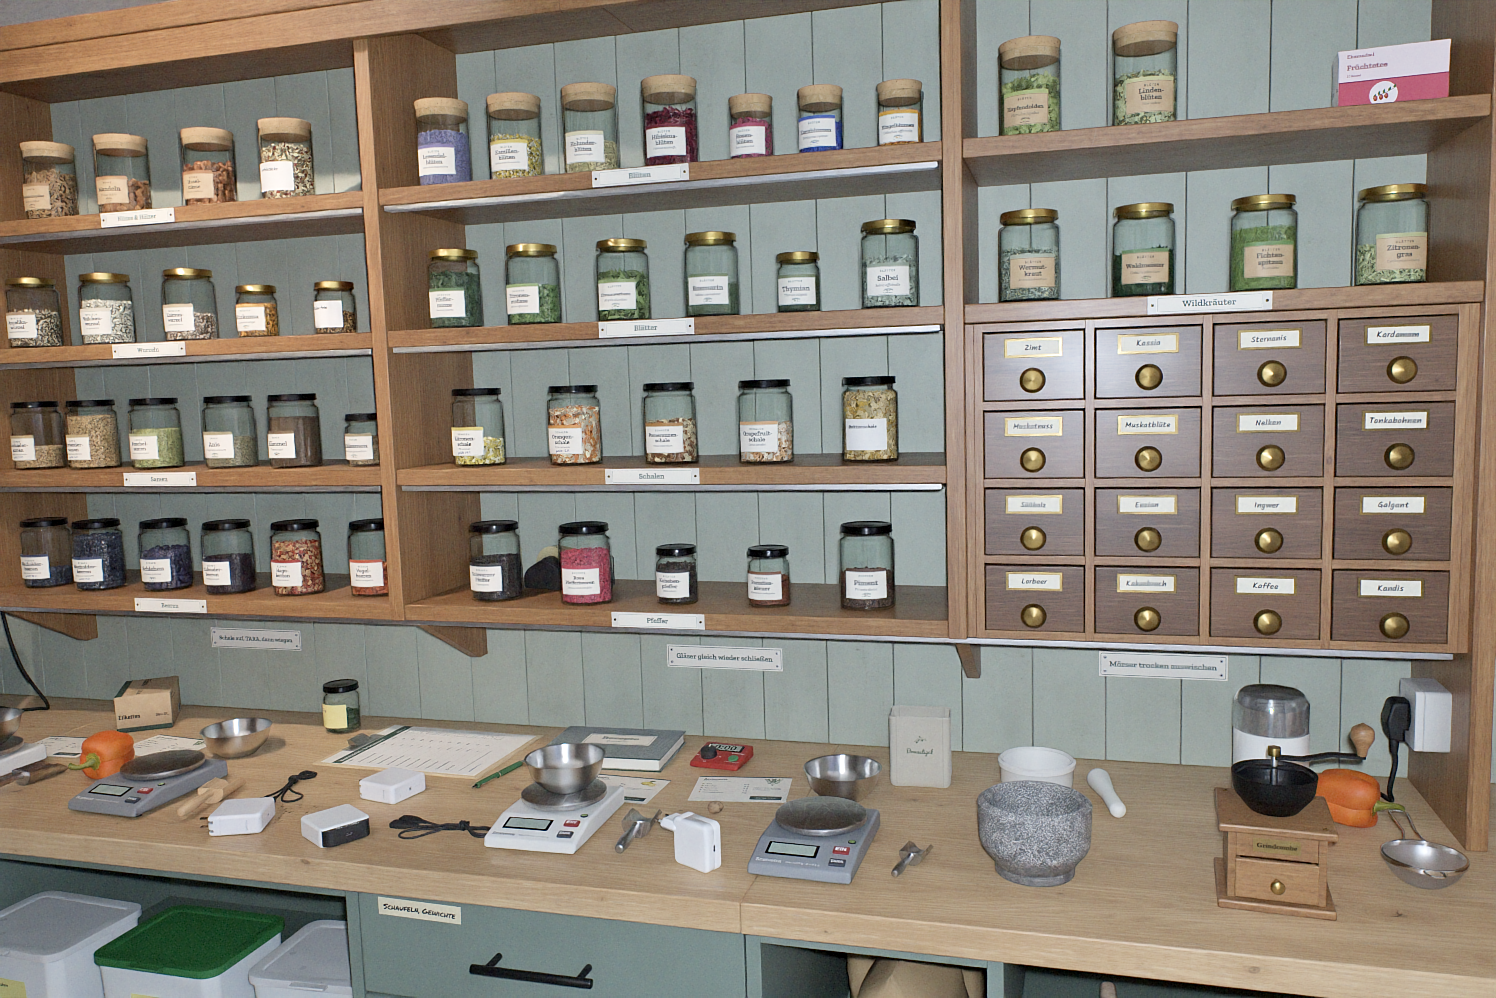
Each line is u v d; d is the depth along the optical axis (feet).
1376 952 4.019
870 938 4.413
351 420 6.261
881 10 5.949
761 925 4.533
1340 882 4.564
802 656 6.448
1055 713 6.094
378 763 6.336
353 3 5.687
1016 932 4.253
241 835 5.400
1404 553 4.700
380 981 5.150
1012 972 4.947
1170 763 5.961
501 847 5.109
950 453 5.218
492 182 5.707
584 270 6.554
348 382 7.062
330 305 6.235
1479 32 4.635
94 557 6.796
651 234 6.420
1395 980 3.906
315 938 6.107
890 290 5.327
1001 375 5.149
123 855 5.397
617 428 6.605
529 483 5.833
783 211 6.200
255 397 7.261
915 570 6.217
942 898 4.532
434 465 6.270
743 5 5.916
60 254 7.485
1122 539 5.083
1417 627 4.795
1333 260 5.493
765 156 5.316
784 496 6.374
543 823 5.180
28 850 5.558
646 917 4.670
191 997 5.844
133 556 7.666
